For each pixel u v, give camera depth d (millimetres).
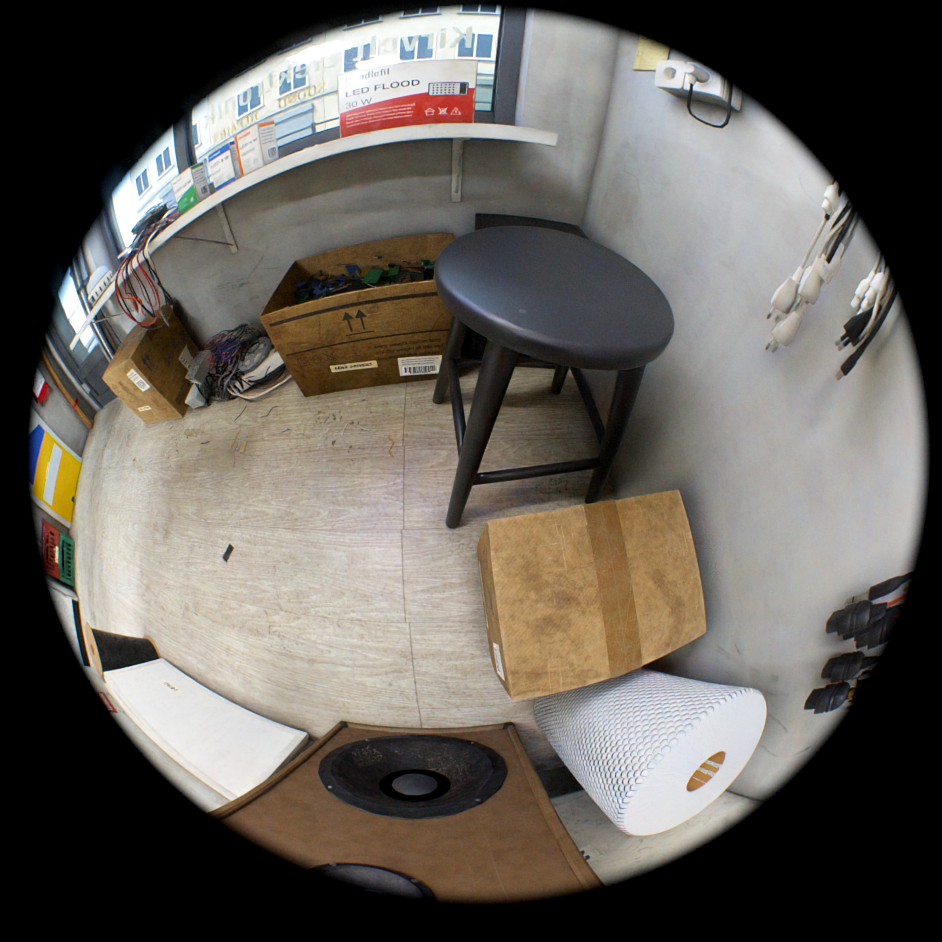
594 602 313
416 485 640
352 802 132
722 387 305
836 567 105
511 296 254
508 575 325
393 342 629
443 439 693
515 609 308
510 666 277
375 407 724
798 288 113
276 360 700
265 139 167
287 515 586
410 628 507
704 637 304
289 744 270
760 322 210
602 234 529
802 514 172
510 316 237
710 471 344
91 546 348
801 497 176
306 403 723
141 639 283
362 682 442
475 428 368
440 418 718
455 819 129
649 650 279
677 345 389
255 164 203
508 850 67
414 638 498
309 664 442
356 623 500
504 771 240
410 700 434
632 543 346
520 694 261
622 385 349
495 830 106
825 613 100
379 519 602
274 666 423
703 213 228
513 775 229
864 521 75
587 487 657
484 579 440
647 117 187
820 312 112
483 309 240
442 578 557
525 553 338
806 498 168
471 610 531
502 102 319
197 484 590
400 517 607
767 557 219
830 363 118
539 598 314
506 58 167
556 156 426
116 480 532
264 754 206
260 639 446
